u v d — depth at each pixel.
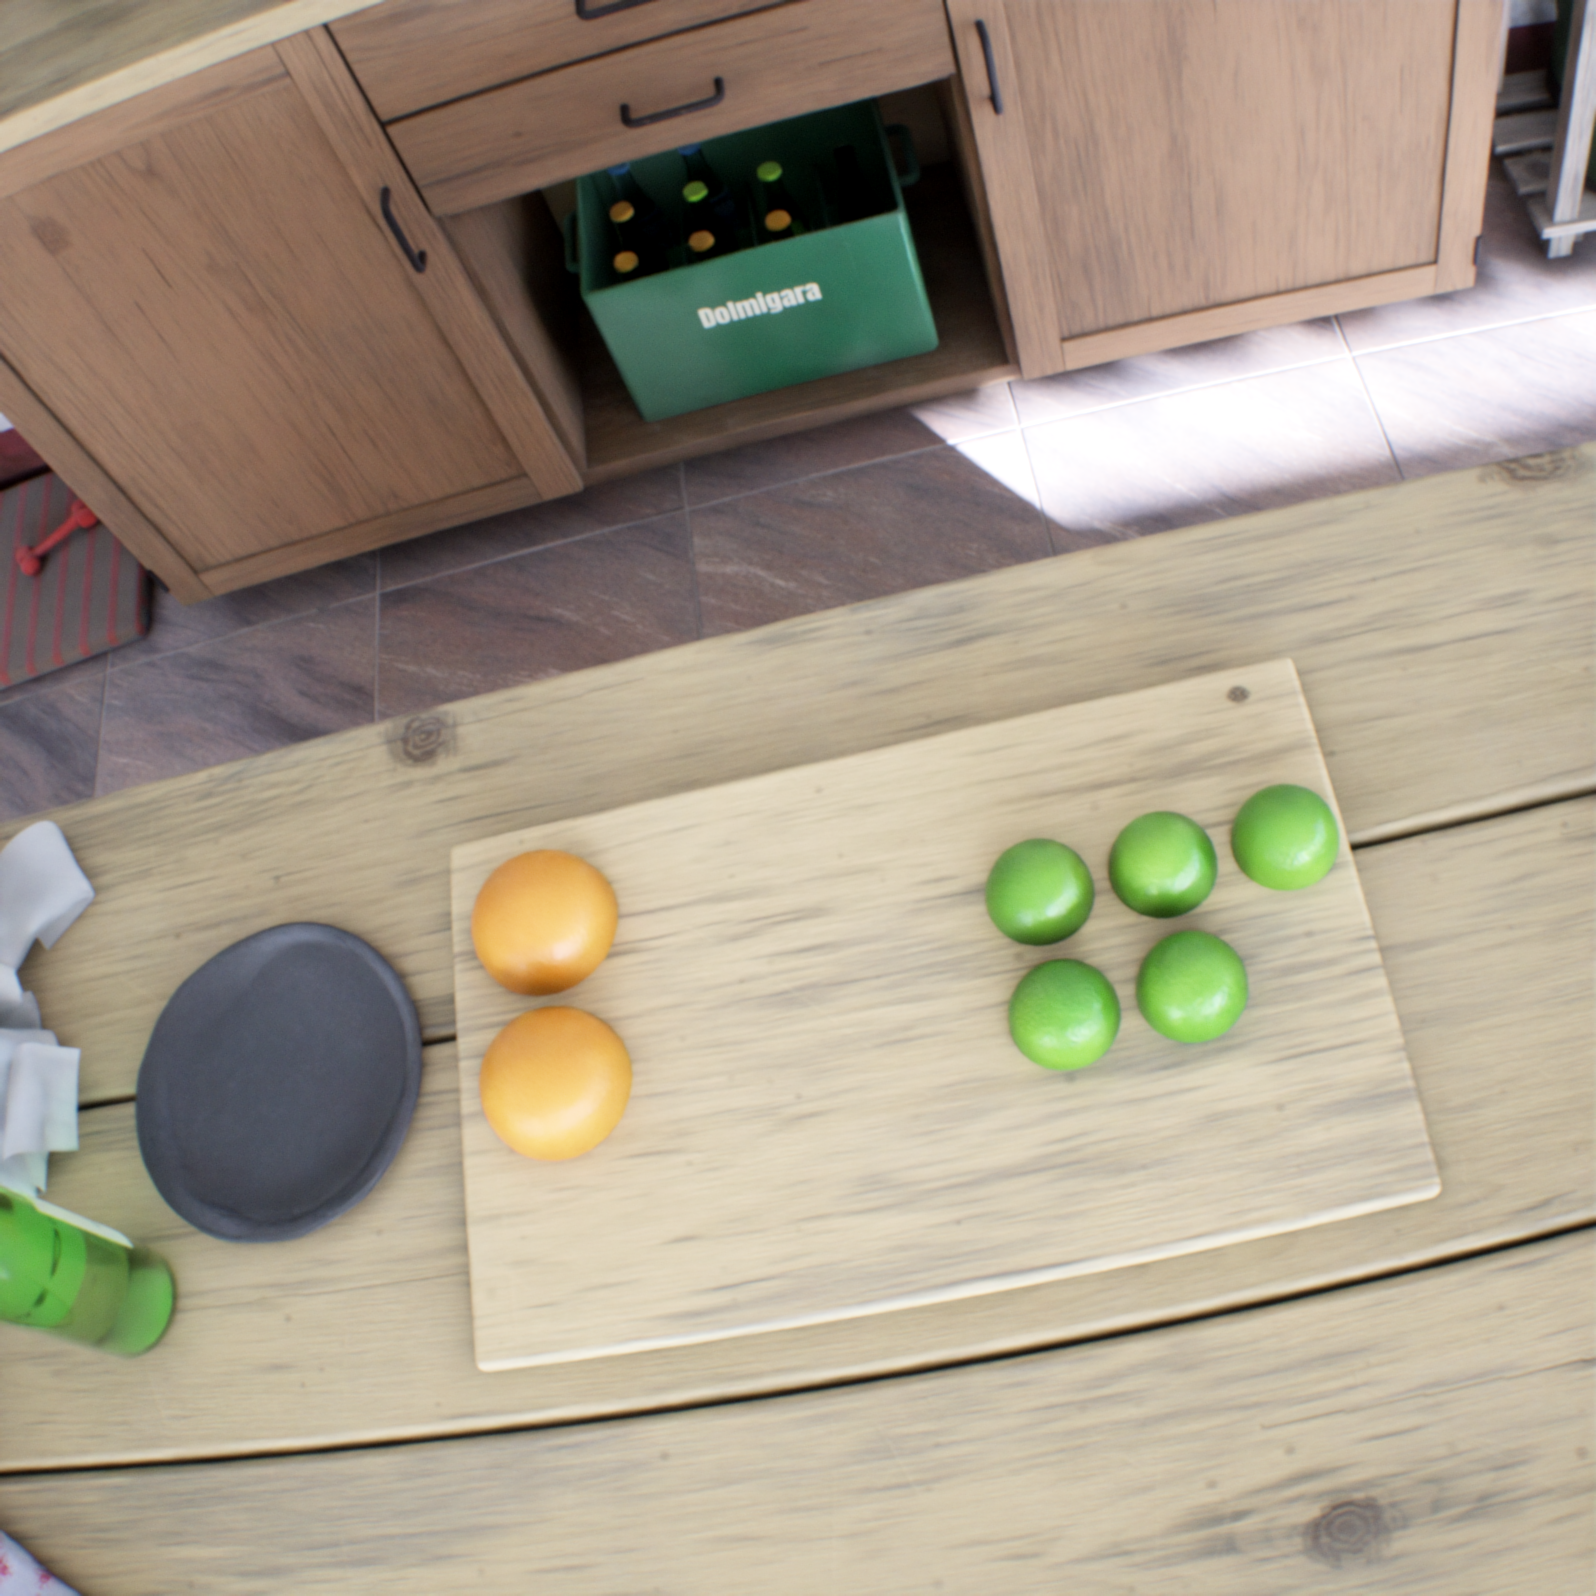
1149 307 1.957
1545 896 0.687
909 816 0.764
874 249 1.909
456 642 2.169
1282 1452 0.616
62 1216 0.687
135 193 1.593
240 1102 0.786
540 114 1.588
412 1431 0.702
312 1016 0.798
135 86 1.457
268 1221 0.754
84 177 1.561
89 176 1.561
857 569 2.069
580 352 2.226
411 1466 0.694
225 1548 0.694
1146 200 1.798
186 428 1.922
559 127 1.607
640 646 2.095
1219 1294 0.650
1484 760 0.721
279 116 1.543
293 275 1.737
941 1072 0.707
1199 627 0.785
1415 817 0.718
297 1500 0.698
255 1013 0.806
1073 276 1.898
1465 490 0.784
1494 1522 0.582
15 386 1.795
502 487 2.102
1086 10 1.554
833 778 0.782
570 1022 0.730
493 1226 0.723
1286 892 0.705
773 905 0.761
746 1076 0.727
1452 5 1.567
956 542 2.053
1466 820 0.717
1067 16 1.559
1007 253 1.844
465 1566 0.669
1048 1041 0.684
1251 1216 0.649
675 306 1.953
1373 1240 0.644
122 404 1.865
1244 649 0.774
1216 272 1.912
